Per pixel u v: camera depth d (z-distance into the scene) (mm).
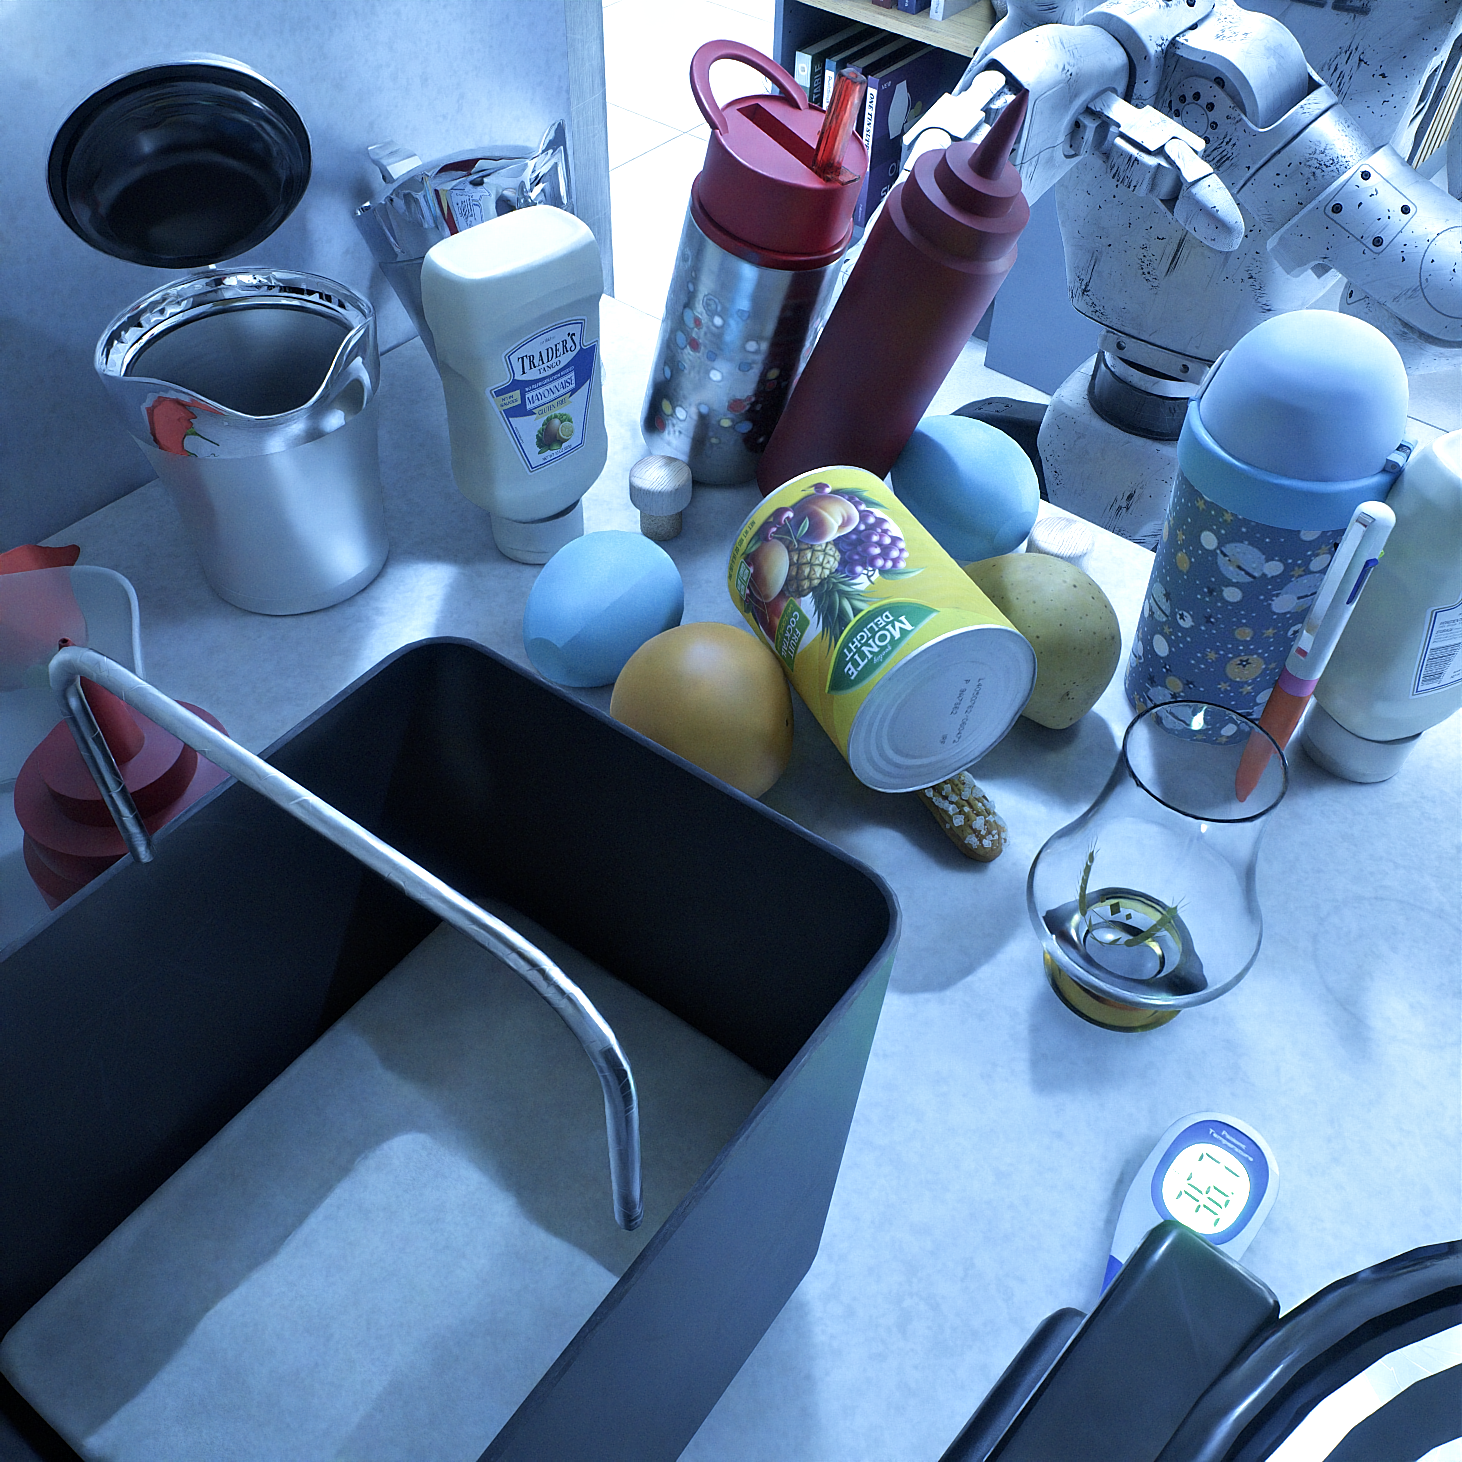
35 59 525
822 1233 378
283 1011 346
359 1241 320
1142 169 645
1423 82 733
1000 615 474
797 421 596
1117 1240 407
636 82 3123
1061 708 537
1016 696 496
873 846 517
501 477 572
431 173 575
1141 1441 206
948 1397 387
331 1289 312
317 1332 305
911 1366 392
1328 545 472
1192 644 518
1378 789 542
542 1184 333
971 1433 260
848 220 563
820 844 286
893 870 510
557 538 612
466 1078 349
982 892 504
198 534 568
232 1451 289
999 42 943
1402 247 639
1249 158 655
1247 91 642
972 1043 462
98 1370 301
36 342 581
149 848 273
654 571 540
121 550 621
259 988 334
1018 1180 430
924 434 607
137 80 469
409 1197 329
